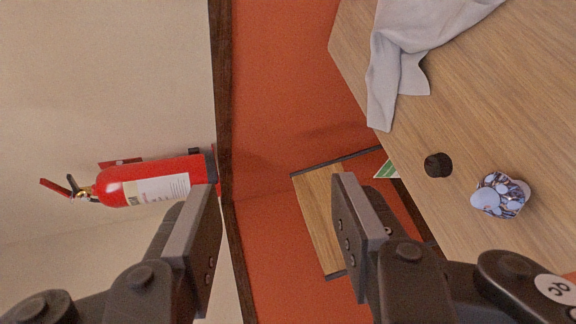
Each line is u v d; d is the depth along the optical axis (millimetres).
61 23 653
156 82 841
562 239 360
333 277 885
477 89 436
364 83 710
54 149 935
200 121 1012
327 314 1300
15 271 1225
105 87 809
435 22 479
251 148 1217
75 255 1291
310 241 1478
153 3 672
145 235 1381
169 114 949
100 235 1353
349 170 1628
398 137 621
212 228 95
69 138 916
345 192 90
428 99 528
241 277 1323
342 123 1252
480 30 418
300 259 1420
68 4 628
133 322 54
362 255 73
